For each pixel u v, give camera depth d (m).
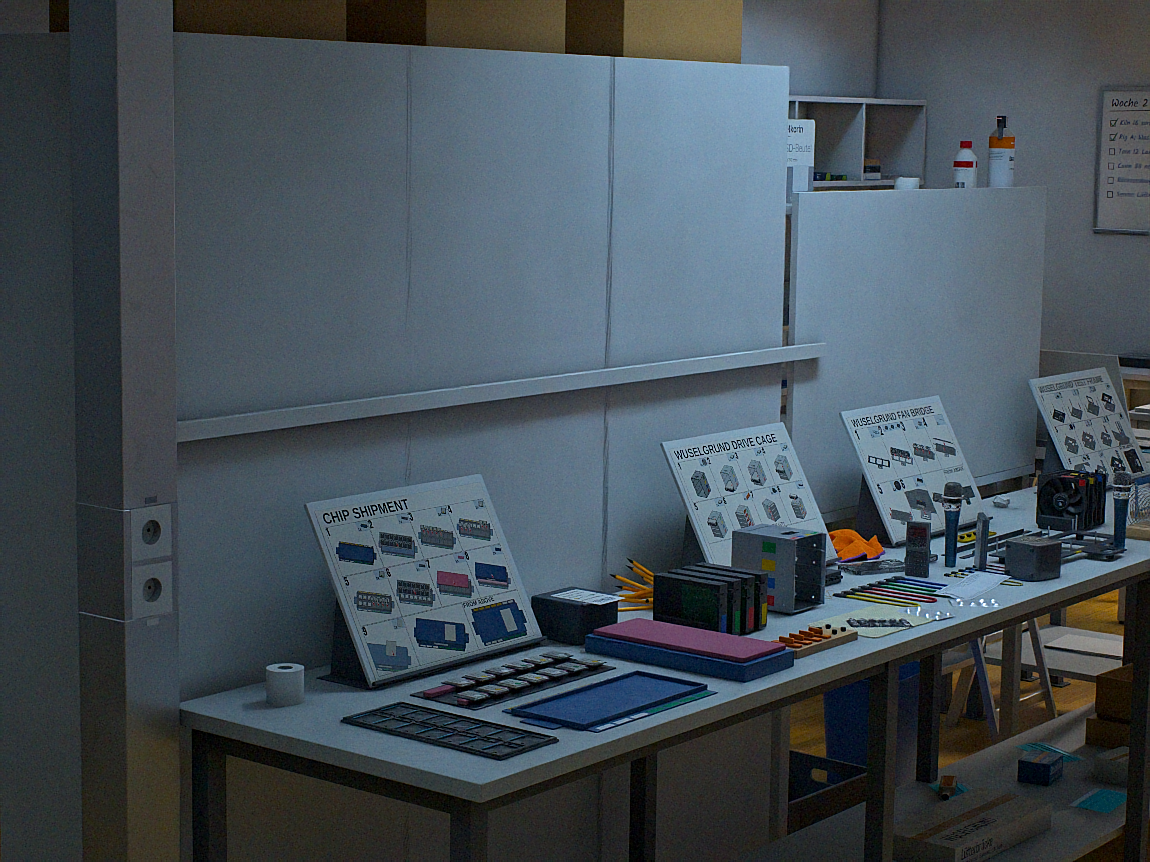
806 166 5.078
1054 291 10.007
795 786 5.786
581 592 4.052
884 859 4.139
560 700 3.567
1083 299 9.924
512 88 4.079
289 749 3.354
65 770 3.694
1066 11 9.840
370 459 3.875
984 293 5.588
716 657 3.759
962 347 5.525
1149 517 5.384
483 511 3.985
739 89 4.653
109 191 3.309
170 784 3.491
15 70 3.596
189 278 3.507
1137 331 9.781
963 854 4.758
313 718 3.453
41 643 3.700
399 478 3.939
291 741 3.349
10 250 3.649
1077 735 5.859
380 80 3.804
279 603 3.733
